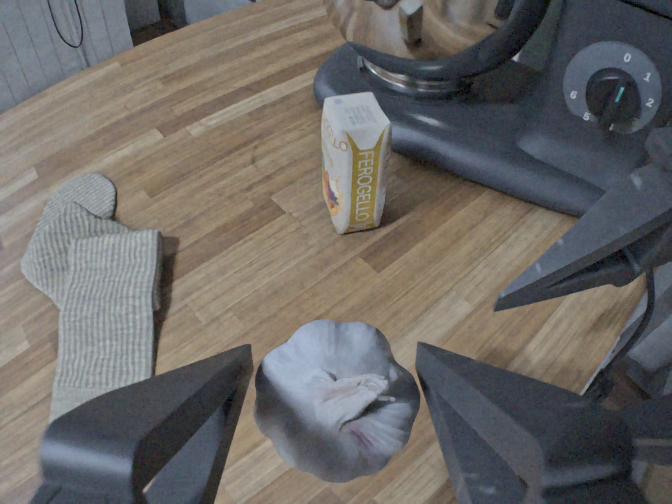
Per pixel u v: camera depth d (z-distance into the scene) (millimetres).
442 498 237
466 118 399
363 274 334
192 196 377
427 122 393
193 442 109
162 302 313
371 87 422
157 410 82
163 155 409
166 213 365
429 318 312
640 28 263
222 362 118
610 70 287
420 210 374
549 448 65
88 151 413
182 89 478
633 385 1201
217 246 345
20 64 1459
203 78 491
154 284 305
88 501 62
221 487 238
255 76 494
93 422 72
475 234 360
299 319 310
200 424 96
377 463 125
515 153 372
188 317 307
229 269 333
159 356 288
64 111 458
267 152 413
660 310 661
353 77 434
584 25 285
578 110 332
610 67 290
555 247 142
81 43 1602
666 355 1131
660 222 133
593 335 304
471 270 338
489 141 380
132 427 73
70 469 64
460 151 378
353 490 241
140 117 446
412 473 247
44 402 259
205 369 111
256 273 331
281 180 391
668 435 97
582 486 64
